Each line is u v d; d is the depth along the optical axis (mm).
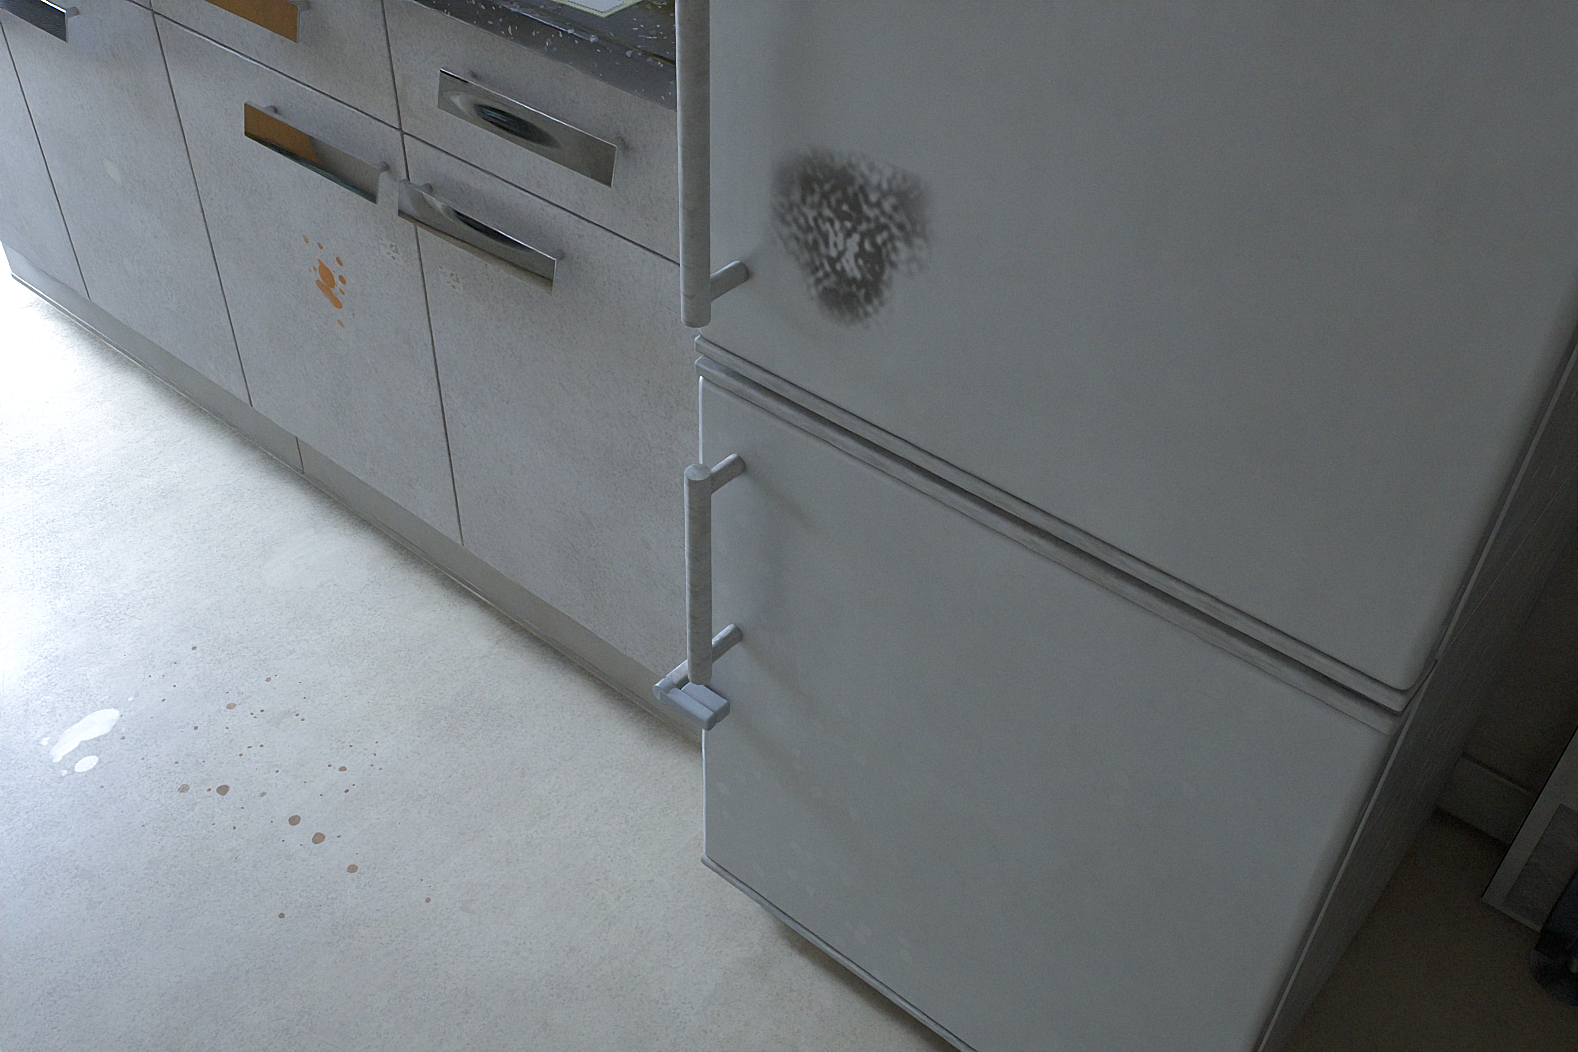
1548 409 846
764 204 1080
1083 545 1042
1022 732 1188
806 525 1236
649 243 1345
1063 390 985
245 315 1954
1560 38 688
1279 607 958
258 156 1724
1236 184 830
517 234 1470
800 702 1374
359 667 1929
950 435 1074
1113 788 1151
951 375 1044
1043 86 879
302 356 1906
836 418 1145
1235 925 1138
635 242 1365
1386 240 790
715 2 1014
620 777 1807
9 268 2624
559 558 1736
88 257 2197
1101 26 836
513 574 1829
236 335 2002
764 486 1247
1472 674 1266
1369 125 765
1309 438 881
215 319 2020
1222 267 862
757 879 1599
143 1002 1562
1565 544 1467
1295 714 994
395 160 1544
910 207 992
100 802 1754
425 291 1639
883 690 1281
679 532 1547
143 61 1790
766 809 1512
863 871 1450
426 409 1765
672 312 1373
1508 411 793
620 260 1385
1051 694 1143
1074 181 898
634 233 1352
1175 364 917
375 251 1661
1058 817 1212
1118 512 1007
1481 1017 1596
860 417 1130
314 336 1857
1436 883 1725
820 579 1261
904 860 1393
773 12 985
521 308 1530
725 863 1628
